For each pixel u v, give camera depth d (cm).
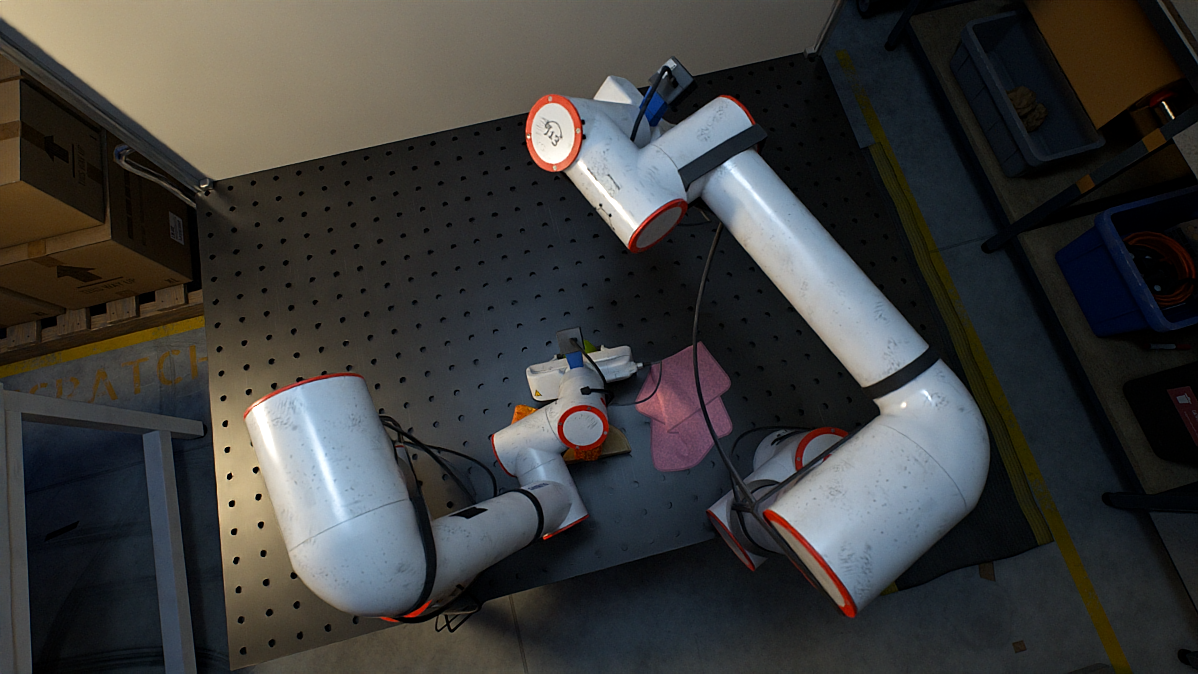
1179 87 161.1
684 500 112.1
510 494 79.5
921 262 211.3
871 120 229.1
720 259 125.4
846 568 49.9
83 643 179.6
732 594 183.3
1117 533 188.1
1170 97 159.7
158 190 191.9
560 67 123.7
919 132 227.7
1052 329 206.3
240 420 116.2
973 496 52.7
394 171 131.1
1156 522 171.5
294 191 129.8
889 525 50.8
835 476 54.3
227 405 117.0
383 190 129.8
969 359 201.6
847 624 181.0
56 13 86.3
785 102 135.9
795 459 93.5
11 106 147.3
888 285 123.8
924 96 232.0
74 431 196.9
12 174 142.1
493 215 129.3
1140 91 161.1
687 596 183.1
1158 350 184.8
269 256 125.6
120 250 170.7
